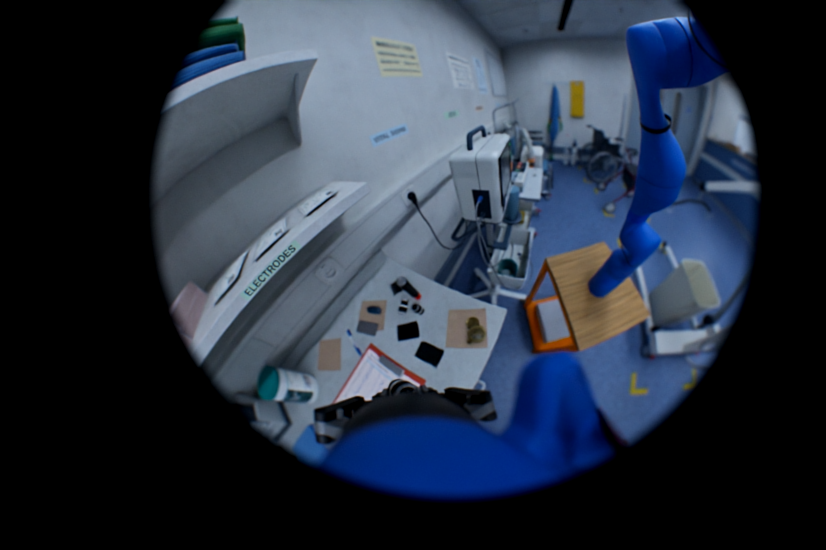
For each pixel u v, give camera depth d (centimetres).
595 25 77.7
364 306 44.6
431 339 33.7
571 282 44.2
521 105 260.5
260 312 17.1
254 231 21.2
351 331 36.1
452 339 32.9
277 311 20.8
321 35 22.9
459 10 81.6
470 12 92.2
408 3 42.8
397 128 62.6
